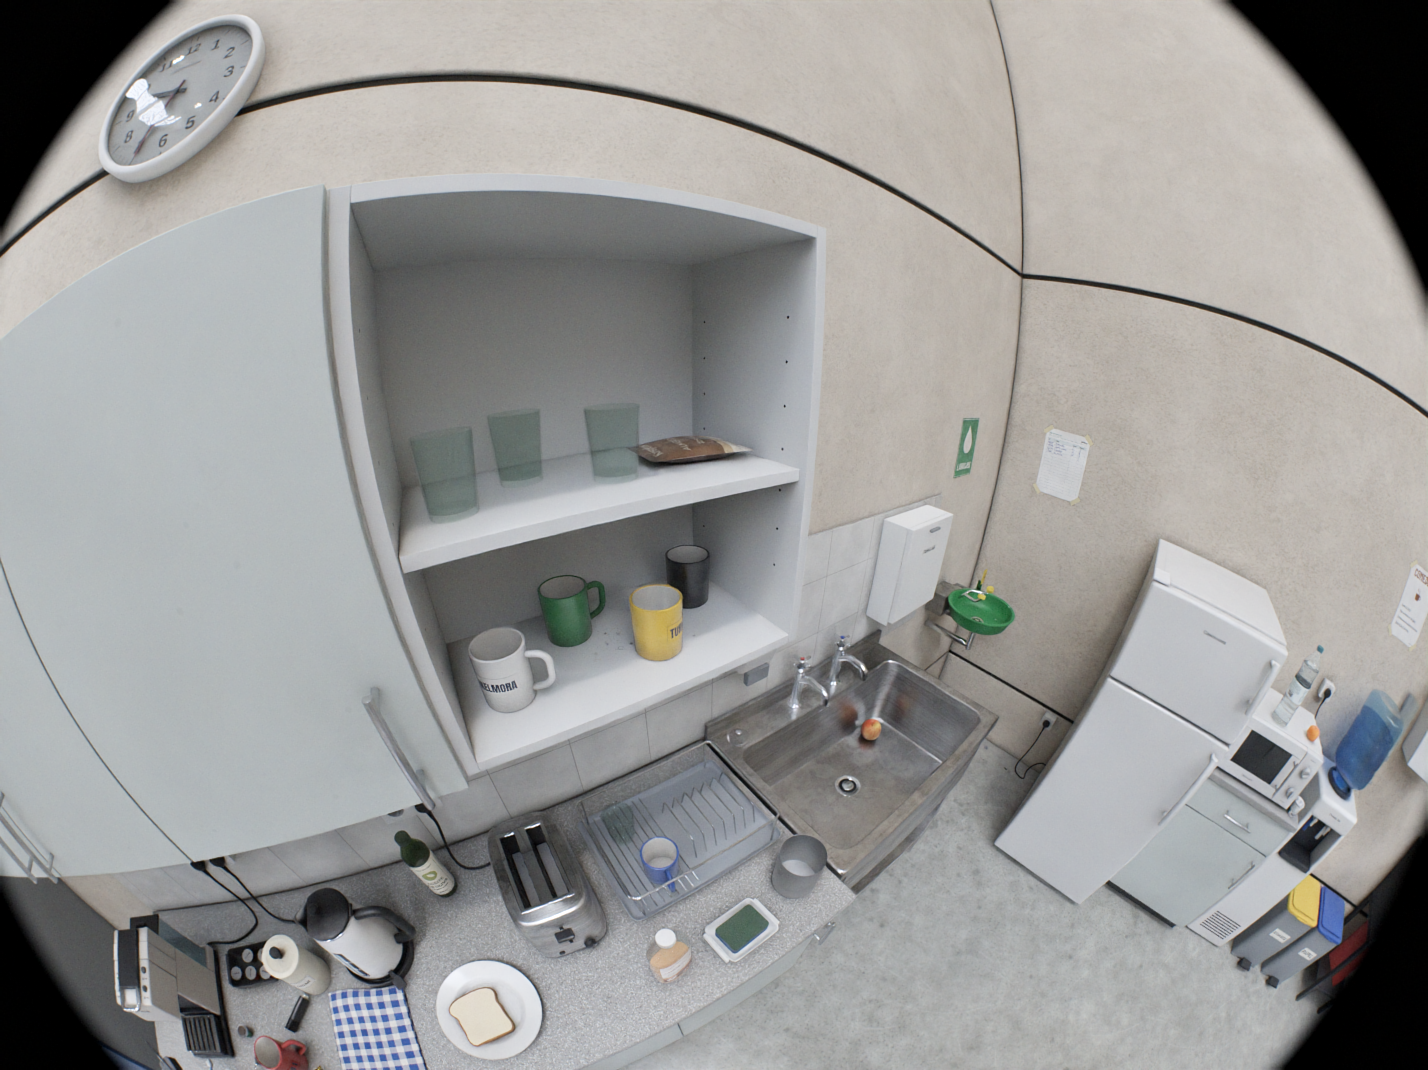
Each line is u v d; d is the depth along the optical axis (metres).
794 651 1.328
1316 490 0.570
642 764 1.136
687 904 0.788
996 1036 0.788
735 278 0.614
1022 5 0.575
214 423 0.206
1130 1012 0.603
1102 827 1.095
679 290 0.696
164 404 0.170
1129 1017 0.585
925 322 1.135
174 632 0.220
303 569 0.291
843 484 1.176
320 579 0.303
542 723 0.556
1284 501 0.715
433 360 0.533
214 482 0.220
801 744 1.386
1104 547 1.473
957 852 1.589
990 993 0.962
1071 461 1.520
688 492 0.532
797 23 0.526
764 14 0.488
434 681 0.420
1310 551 0.627
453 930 0.668
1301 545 0.665
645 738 1.100
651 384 0.743
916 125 0.819
